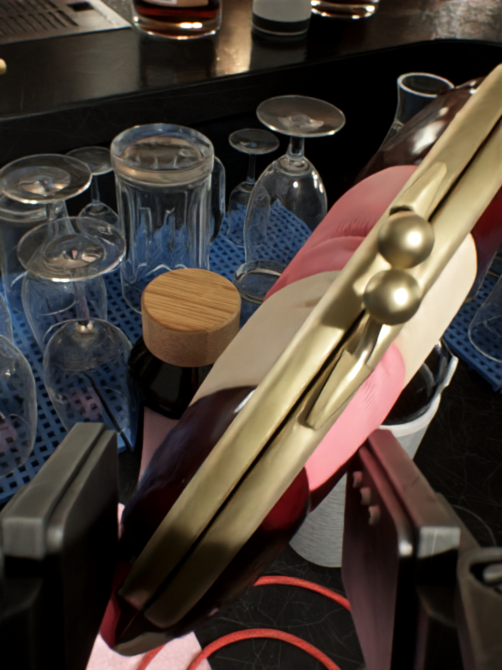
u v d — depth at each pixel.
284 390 0.082
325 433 0.083
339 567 0.421
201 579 0.089
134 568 0.096
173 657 0.370
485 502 0.464
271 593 0.405
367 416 0.098
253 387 0.092
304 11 0.682
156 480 0.106
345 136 0.770
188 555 0.090
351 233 0.101
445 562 0.078
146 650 0.127
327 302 0.083
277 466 0.083
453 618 0.072
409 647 0.081
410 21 0.759
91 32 0.663
